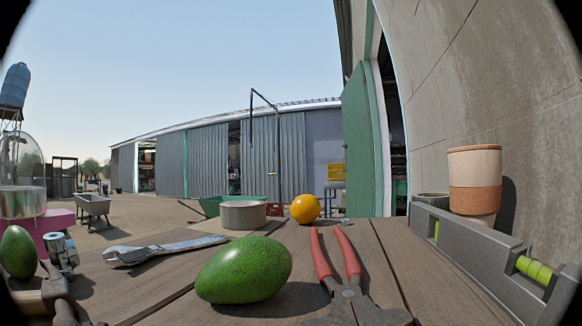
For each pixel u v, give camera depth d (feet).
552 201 0.203
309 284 0.552
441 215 0.639
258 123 20.330
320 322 0.317
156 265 0.583
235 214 1.189
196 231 1.120
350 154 7.771
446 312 0.274
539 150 0.297
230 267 0.403
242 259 0.415
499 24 0.327
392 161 16.754
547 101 0.198
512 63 0.359
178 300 0.402
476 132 0.826
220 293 0.381
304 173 18.866
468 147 0.548
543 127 0.255
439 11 0.827
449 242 0.540
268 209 12.345
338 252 0.806
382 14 2.276
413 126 2.060
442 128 1.312
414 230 0.936
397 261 0.631
